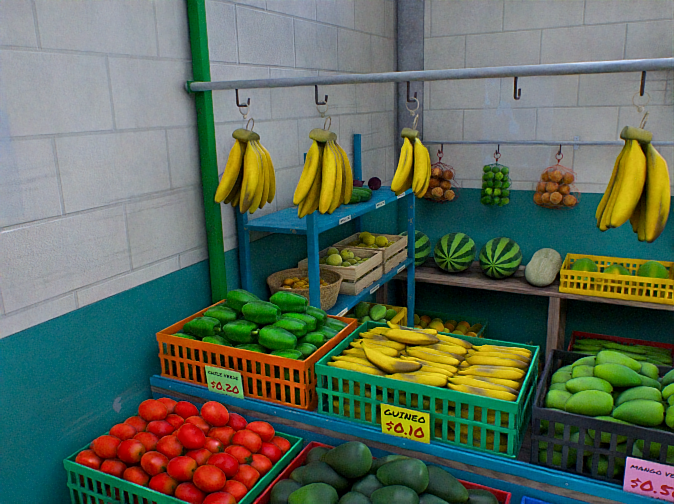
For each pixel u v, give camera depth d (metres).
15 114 1.337
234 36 2.032
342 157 1.695
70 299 1.516
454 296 3.612
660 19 2.804
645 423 1.192
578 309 3.296
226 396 1.607
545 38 3.046
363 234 2.890
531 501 1.257
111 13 1.553
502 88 3.200
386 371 1.444
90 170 1.537
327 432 1.478
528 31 3.075
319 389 1.488
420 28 3.321
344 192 1.724
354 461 1.236
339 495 1.315
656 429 1.184
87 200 1.537
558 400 1.298
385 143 3.371
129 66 1.624
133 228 1.690
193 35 1.808
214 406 1.489
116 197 1.623
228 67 2.017
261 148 1.839
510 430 1.279
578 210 3.172
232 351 1.591
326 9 2.604
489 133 3.287
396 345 1.586
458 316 3.502
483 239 3.446
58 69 1.426
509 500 1.267
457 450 1.338
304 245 2.613
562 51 3.025
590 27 2.943
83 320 1.559
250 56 2.126
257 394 1.592
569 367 1.471
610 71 1.289
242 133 1.771
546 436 1.248
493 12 3.129
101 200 1.578
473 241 3.265
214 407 1.486
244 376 1.595
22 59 1.340
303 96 2.491
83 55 1.486
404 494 1.132
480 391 1.311
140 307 1.742
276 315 1.639
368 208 2.394
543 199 3.110
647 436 1.151
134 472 1.378
